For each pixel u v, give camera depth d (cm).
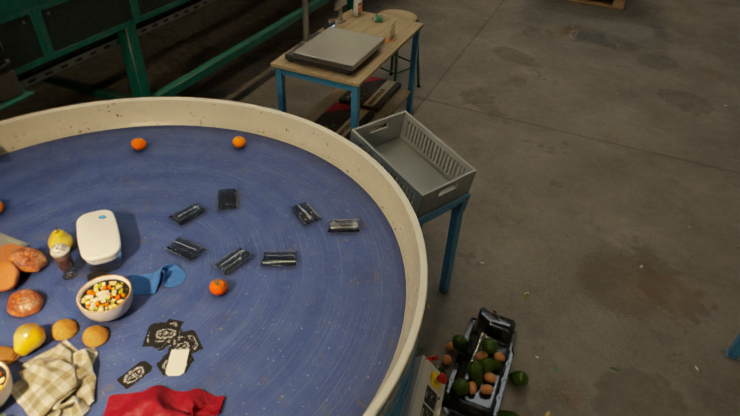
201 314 173.0
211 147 248.6
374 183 223.8
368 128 257.4
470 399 236.8
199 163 238.2
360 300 181.0
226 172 233.9
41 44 266.8
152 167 234.1
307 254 196.9
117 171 230.5
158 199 217.2
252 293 181.0
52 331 162.9
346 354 163.9
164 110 259.3
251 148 249.6
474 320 280.7
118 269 186.4
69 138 248.5
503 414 234.1
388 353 165.0
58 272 183.9
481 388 238.0
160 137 253.0
